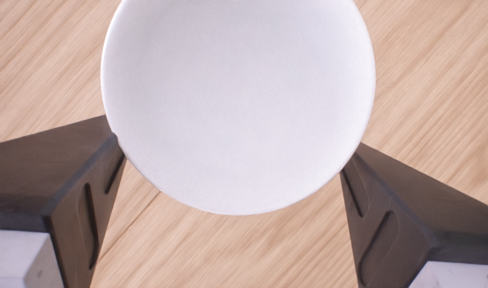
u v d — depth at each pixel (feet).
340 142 0.307
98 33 0.558
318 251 0.615
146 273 0.589
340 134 0.311
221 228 0.596
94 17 0.556
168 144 0.346
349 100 0.308
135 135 0.299
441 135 0.624
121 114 0.288
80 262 0.226
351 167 0.335
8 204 0.171
